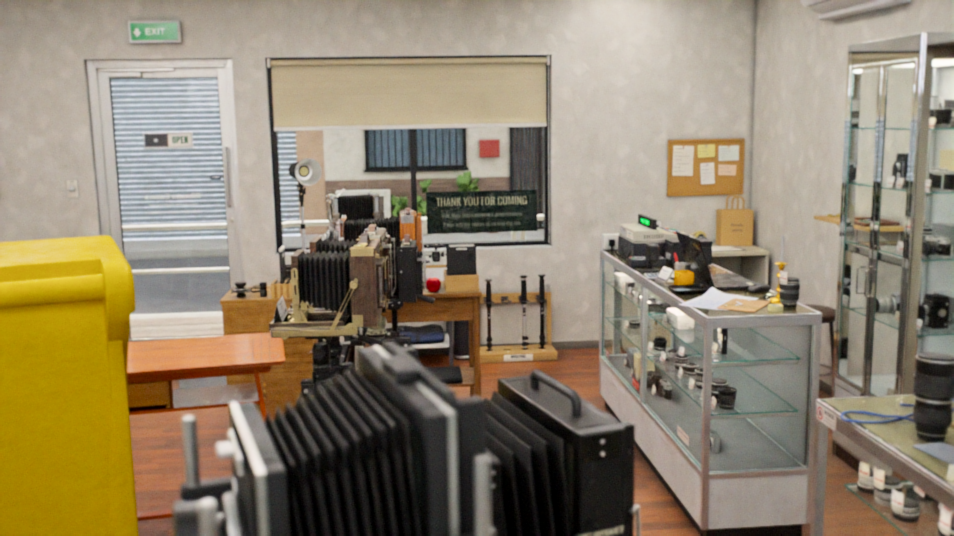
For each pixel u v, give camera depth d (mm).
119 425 2612
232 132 6170
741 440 3840
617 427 1031
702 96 6367
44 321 2499
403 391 702
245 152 6140
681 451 3742
